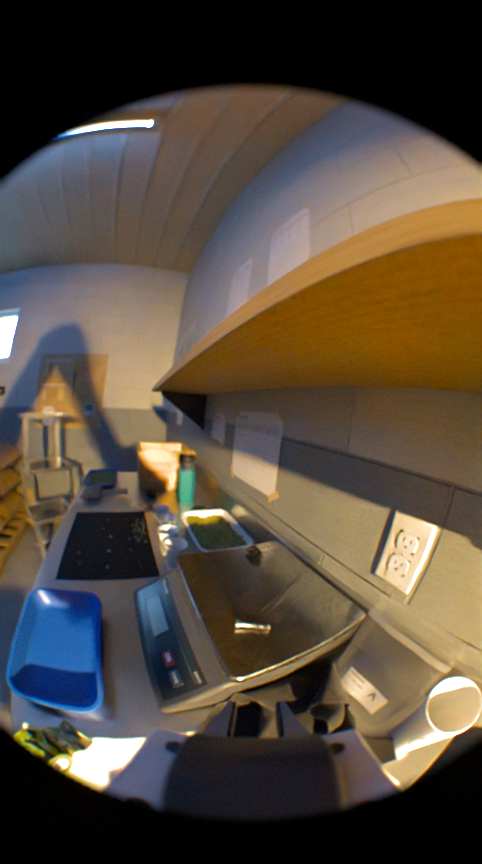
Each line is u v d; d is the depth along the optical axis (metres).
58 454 1.585
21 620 0.175
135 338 2.102
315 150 0.293
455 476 0.222
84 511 0.664
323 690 0.174
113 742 0.075
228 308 0.931
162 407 2.403
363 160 0.186
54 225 0.765
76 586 0.344
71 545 0.467
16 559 1.125
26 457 1.087
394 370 0.219
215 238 1.319
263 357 0.275
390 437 0.318
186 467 0.883
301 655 0.211
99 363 1.971
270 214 0.606
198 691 0.172
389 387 0.316
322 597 0.321
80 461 2.083
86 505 0.709
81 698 0.122
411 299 0.082
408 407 0.288
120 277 1.822
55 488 1.976
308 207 0.415
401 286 0.075
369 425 0.354
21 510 1.647
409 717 0.095
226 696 0.181
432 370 0.177
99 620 0.261
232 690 0.182
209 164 0.610
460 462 0.216
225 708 0.073
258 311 0.147
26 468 1.093
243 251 0.821
